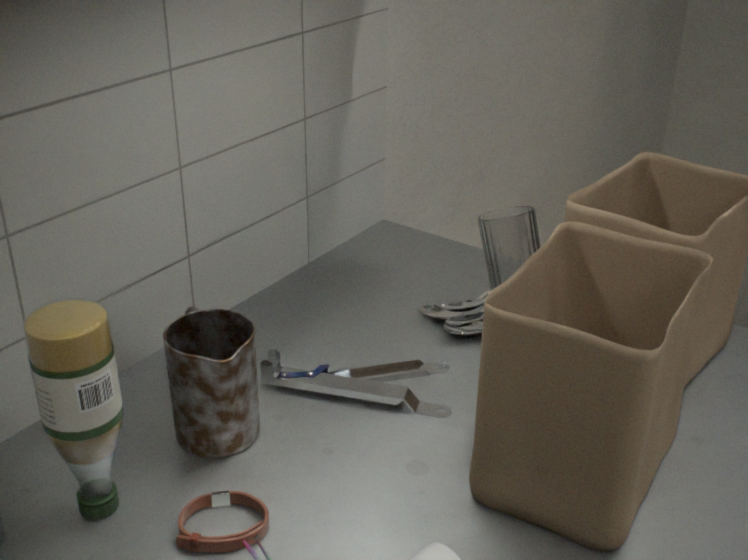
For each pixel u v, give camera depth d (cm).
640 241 76.1
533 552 69.5
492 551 69.6
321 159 108.9
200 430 77.4
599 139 192.8
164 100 85.2
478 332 96.9
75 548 69.3
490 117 146.2
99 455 68.4
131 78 81.2
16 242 75.9
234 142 95.1
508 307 70.9
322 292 106.1
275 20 95.0
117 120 81.2
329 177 111.4
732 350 95.9
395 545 70.0
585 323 82.5
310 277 109.5
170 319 94.6
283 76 98.6
